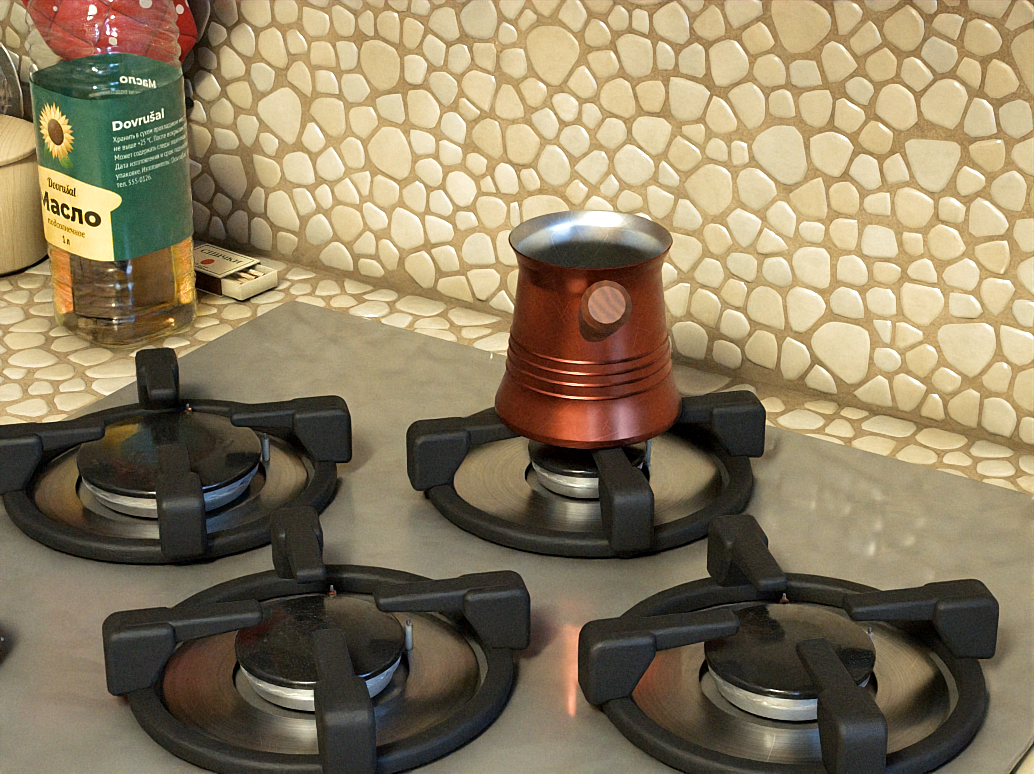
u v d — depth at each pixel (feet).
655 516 3.933
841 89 4.197
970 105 4.068
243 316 4.819
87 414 4.238
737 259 4.449
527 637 3.490
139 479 3.915
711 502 3.983
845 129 4.219
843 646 3.417
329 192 4.963
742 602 3.691
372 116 4.819
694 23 4.314
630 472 3.799
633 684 3.354
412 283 4.929
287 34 4.868
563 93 4.536
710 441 4.168
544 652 3.552
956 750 3.281
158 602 3.691
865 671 3.366
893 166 4.190
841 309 4.359
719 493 4.016
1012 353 4.195
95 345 4.686
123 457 3.983
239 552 3.841
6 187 4.931
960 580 3.476
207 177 5.146
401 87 4.754
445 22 4.629
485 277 4.808
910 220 4.212
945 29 4.039
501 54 4.584
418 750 3.249
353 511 3.974
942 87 4.081
